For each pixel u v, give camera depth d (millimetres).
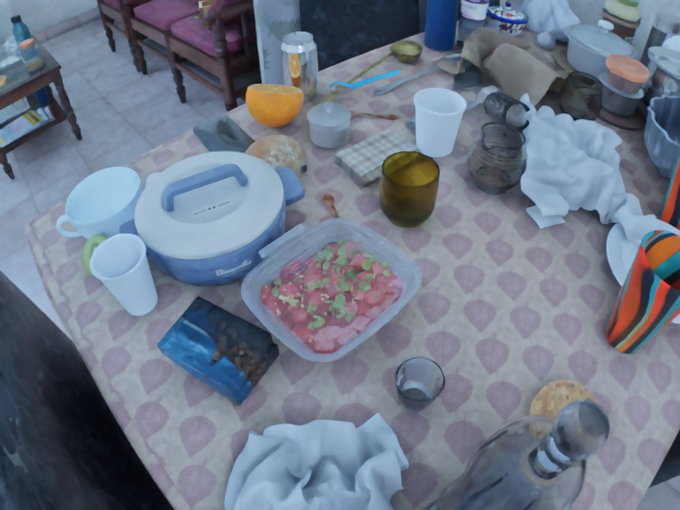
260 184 591
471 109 862
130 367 523
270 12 1482
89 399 555
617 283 586
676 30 876
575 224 660
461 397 495
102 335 552
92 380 623
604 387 489
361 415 485
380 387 506
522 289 586
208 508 420
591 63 930
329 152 775
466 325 554
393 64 983
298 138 803
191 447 462
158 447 461
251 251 560
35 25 3123
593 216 671
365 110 857
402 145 756
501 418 475
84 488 363
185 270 552
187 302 584
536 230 653
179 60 2149
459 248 633
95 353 535
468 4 954
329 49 1407
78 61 2855
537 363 516
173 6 2139
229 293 593
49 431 381
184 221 559
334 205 691
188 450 460
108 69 2696
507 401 488
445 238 646
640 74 785
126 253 554
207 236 536
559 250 627
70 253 643
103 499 382
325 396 501
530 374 507
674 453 547
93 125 2247
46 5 3088
